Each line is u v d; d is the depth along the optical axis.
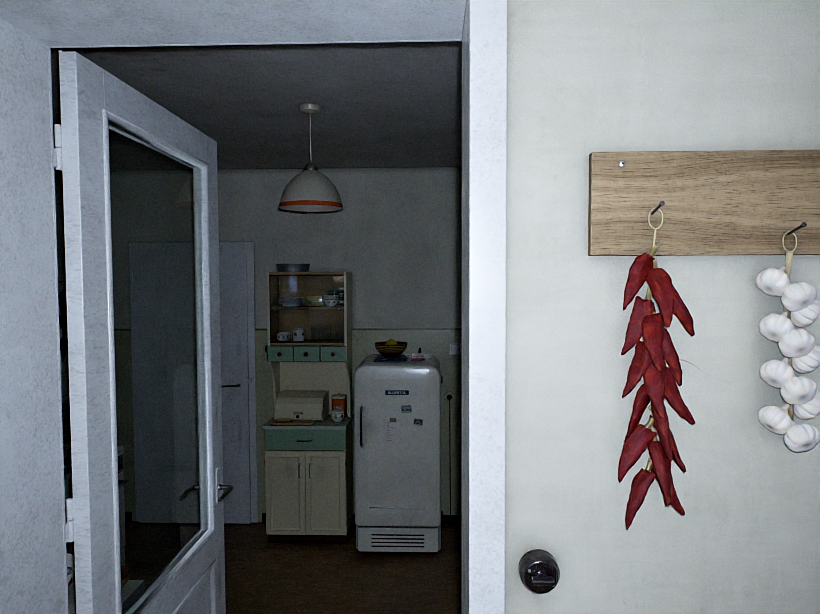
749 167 1.016
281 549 4.176
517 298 1.059
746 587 1.070
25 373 1.252
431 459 3.959
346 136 3.507
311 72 2.426
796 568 1.066
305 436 4.195
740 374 1.053
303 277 4.522
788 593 1.068
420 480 3.966
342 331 4.532
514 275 1.058
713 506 1.065
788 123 1.029
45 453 1.316
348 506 4.330
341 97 2.759
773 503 1.062
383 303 4.537
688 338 1.053
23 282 1.246
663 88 1.034
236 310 4.523
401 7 1.142
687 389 1.057
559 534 1.077
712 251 1.025
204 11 1.156
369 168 4.492
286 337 4.346
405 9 1.151
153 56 2.246
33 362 1.277
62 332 4.069
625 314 1.054
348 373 4.372
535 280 1.057
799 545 1.064
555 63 1.038
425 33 1.263
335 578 3.766
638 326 1.019
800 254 1.021
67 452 3.488
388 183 4.493
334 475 4.201
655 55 1.031
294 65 2.346
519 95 1.042
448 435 4.569
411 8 1.147
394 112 3.009
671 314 0.974
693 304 1.050
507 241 1.055
